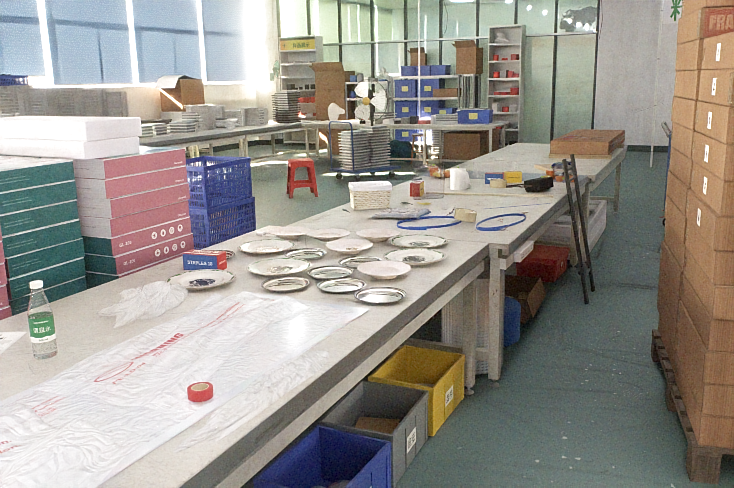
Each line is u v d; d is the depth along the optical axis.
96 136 3.004
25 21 10.520
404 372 3.348
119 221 3.091
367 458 2.512
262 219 7.602
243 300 2.331
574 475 2.629
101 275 3.145
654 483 2.567
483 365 3.522
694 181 2.841
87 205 3.082
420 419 2.813
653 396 3.255
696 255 2.714
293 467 2.447
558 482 2.587
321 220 3.789
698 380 2.585
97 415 1.596
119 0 12.153
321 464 2.615
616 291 4.831
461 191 4.642
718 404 2.491
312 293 2.500
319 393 1.808
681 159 3.151
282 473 2.386
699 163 2.718
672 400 3.093
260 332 2.106
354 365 1.988
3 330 2.191
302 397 1.729
